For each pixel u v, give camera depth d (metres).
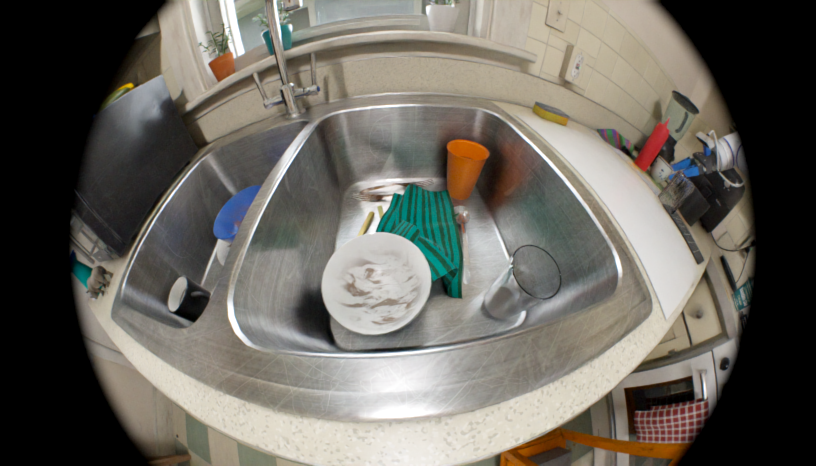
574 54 0.256
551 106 0.383
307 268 0.249
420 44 0.303
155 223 0.169
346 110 0.330
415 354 0.097
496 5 0.206
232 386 0.069
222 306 0.101
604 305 0.104
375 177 0.472
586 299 0.156
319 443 0.063
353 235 0.381
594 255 0.163
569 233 0.203
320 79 0.339
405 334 0.275
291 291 0.201
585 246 0.177
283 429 0.064
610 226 0.154
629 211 0.176
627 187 0.219
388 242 0.304
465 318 0.289
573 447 0.455
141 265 0.129
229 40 0.193
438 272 0.282
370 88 0.385
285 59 0.234
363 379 0.086
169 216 0.207
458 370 0.090
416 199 0.419
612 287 0.123
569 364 0.083
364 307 0.293
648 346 0.076
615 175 0.238
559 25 0.209
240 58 0.251
